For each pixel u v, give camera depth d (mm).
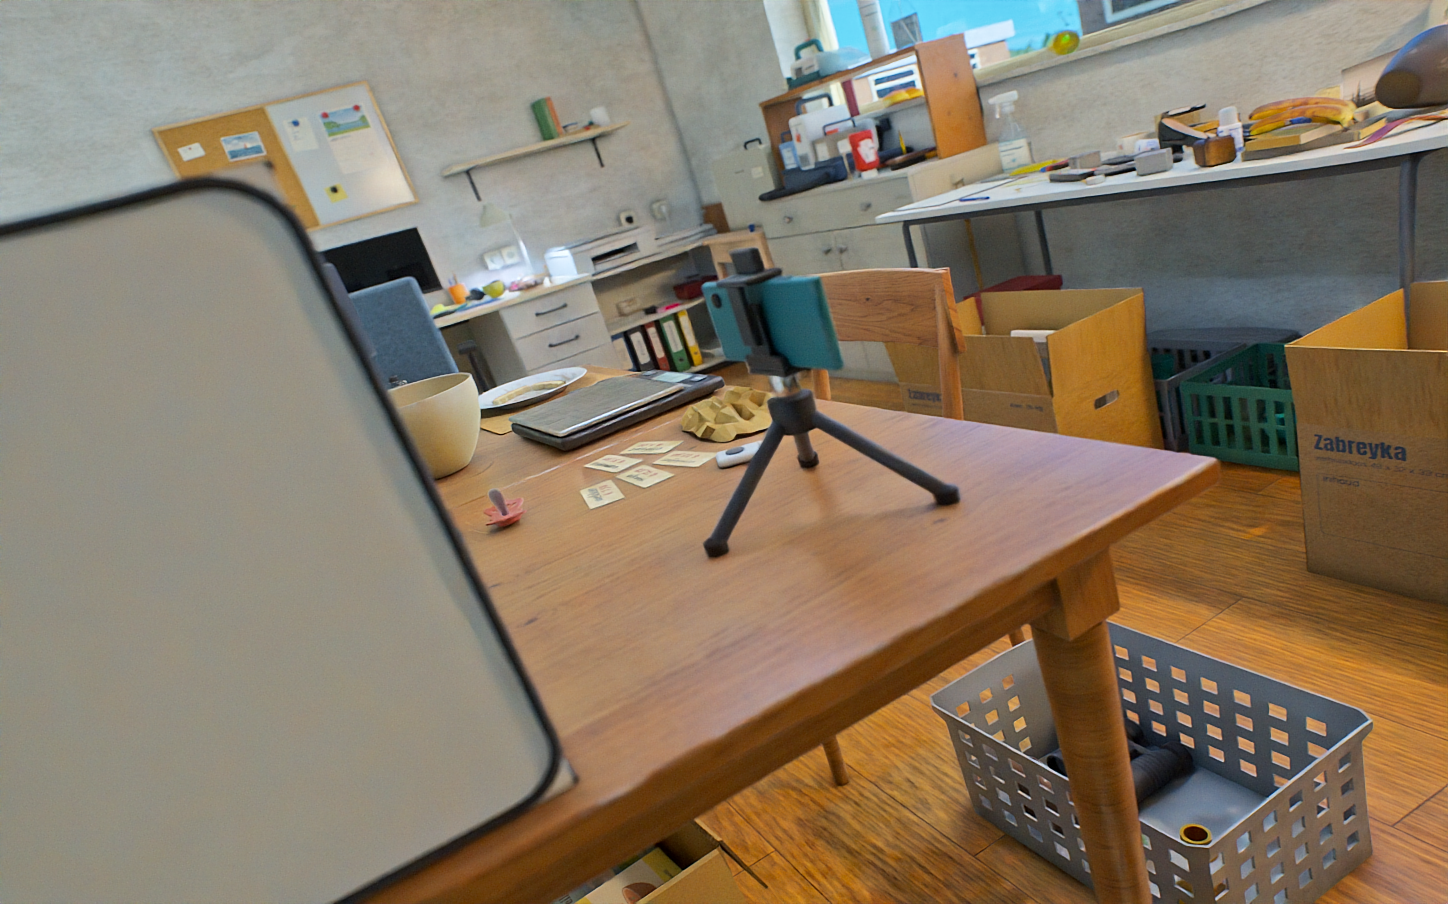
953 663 610
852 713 578
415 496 390
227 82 3681
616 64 4389
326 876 405
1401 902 1005
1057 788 1061
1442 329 1529
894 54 2800
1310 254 2277
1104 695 682
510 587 723
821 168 3288
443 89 4061
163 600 353
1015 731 1307
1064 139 2728
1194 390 2052
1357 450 1418
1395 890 1017
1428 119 1559
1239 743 1263
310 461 368
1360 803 1023
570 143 4365
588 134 4174
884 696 588
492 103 4167
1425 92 1615
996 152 2936
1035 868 1160
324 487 372
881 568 581
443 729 417
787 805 1398
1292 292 2359
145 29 3525
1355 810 1021
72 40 3436
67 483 331
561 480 971
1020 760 1088
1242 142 1835
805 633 530
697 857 1220
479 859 420
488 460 1146
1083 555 557
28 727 341
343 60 3857
